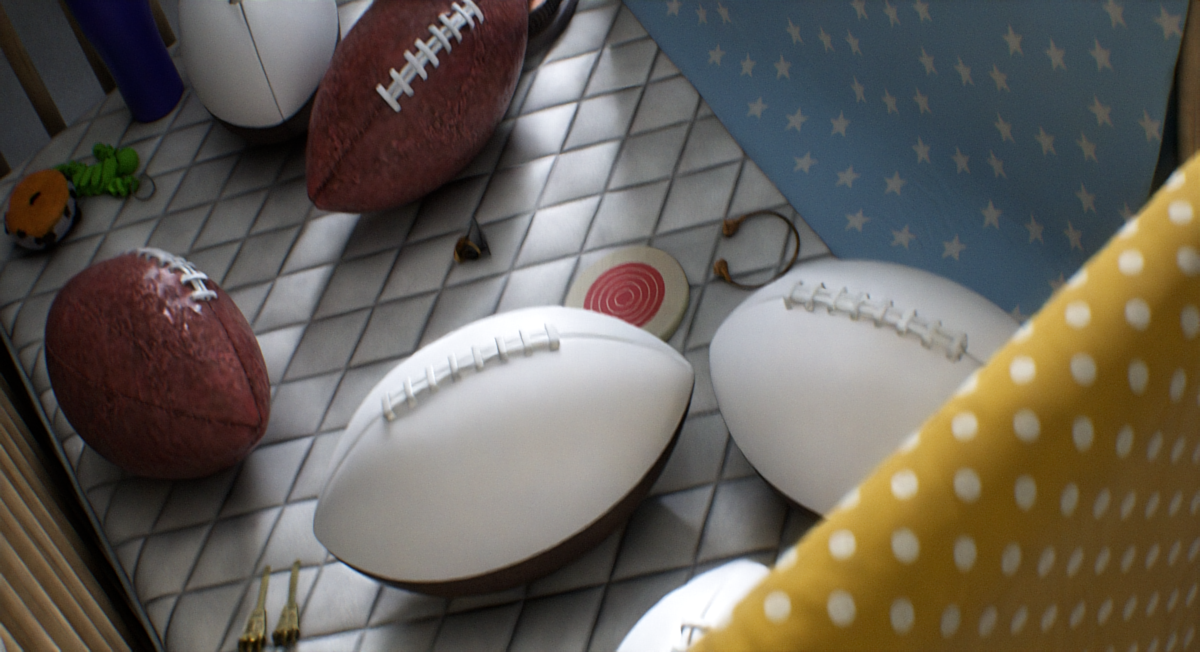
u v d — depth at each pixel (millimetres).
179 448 1155
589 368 1008
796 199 1243
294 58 1383
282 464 1232
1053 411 465
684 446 1127
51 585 956
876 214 1207
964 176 1166
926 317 927
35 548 946
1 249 1529
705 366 1167
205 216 1458
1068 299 490
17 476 1087
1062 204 1079
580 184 1330
